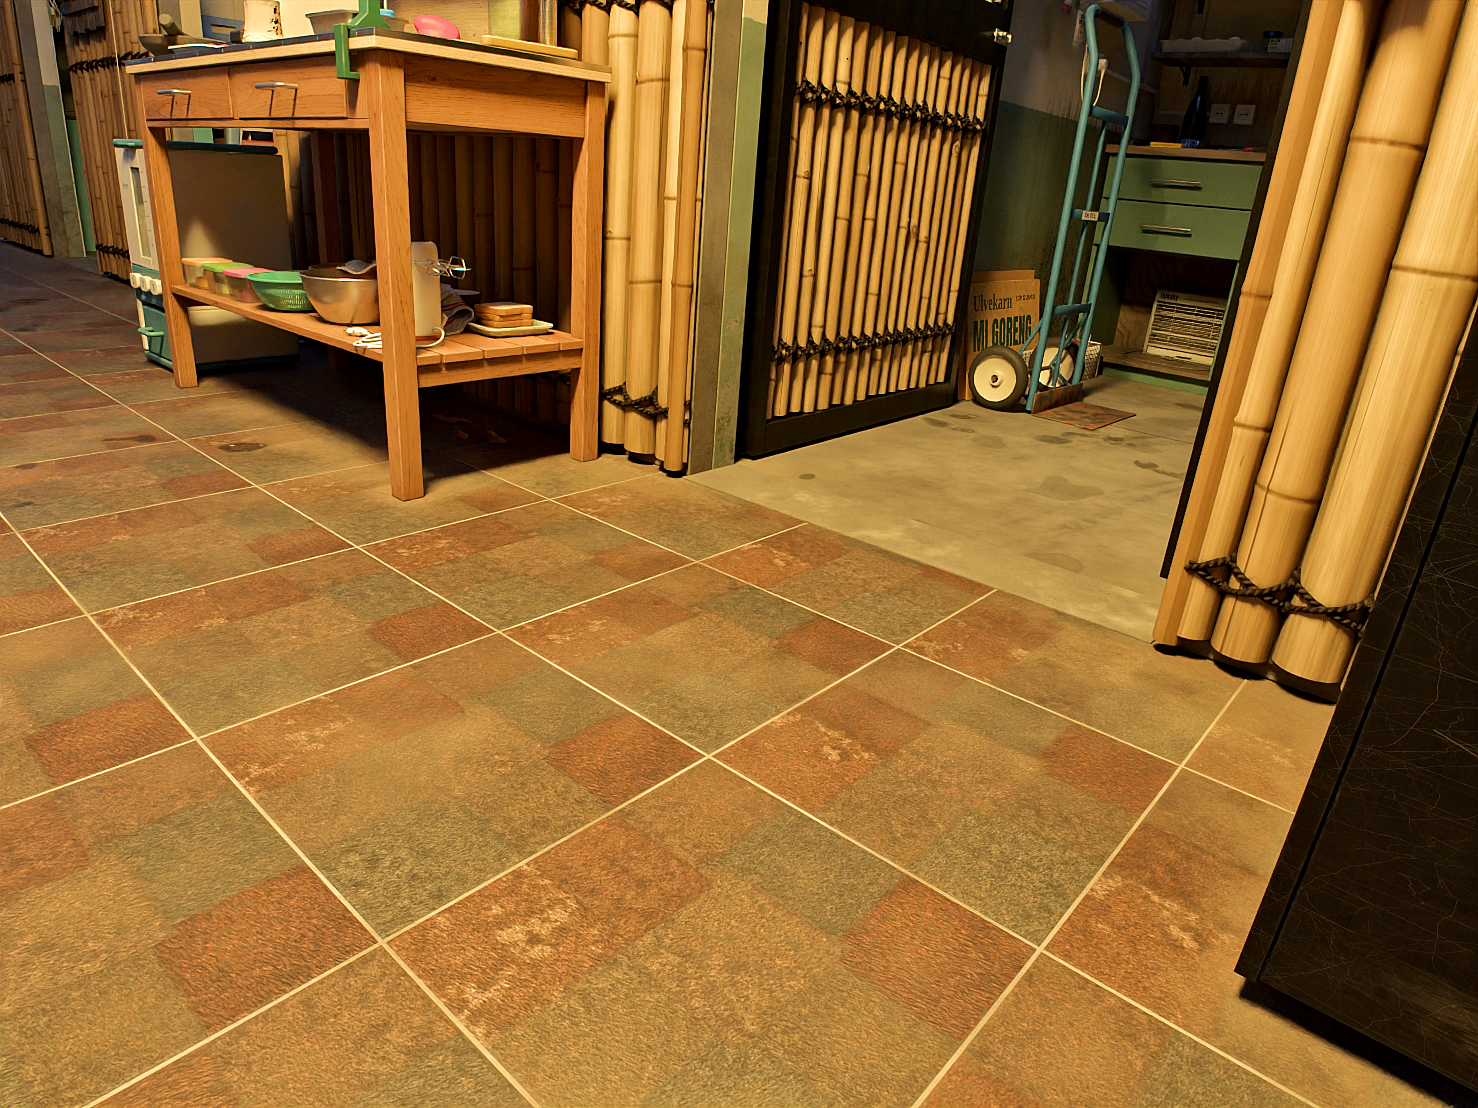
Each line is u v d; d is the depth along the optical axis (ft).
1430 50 3.212
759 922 2.642
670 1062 2.193
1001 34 7.840
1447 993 2.089
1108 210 9.296
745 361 6.775
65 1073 2.017
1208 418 4.584
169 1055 2.089
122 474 5.771
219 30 13.002
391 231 5.069
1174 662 4.368
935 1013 2.380
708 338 6.253
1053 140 9.987
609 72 5.763
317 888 2.630
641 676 3.901
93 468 5.839
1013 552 5.597
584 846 2.890
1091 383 11.278
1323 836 2.204
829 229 6.925
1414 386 3.499
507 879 2.728
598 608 4.476
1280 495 3.902
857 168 7.014
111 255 13.589
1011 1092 2.173
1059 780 3.402
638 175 5.972
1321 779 2.178
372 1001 2.286
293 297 6.501
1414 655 1.985
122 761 3.092
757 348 6.703
